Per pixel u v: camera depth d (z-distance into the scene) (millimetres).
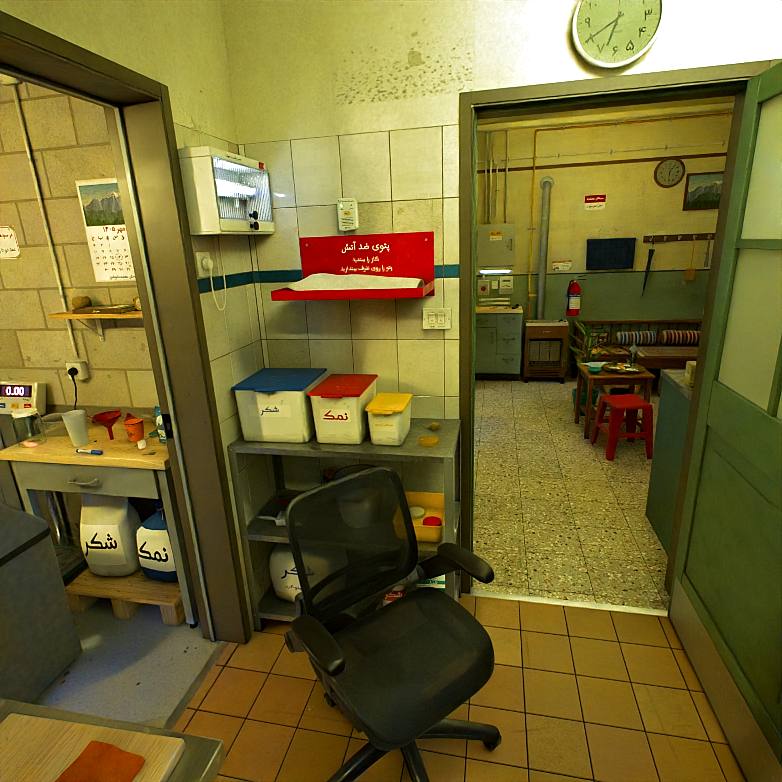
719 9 1551
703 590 1851
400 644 1478
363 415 1912
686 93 1671
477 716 1773
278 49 1852
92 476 2077
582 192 5308
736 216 1631
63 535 2772
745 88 1641
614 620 2182
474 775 1579
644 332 5427
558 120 5099
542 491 3300
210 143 1801
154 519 2334
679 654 1993
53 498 2704
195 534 2000
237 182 1985
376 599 1799
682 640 2009
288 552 2200
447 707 1371
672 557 2278
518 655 2022
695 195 5085
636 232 5313
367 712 1290
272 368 2183
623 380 3922
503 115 1911
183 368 1791
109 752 768
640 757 1611
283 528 2094
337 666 1229
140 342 2360
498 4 1668
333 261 2042
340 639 1522
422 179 1881
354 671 1393
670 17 1582
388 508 1691
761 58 1565
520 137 5278
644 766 1583
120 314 2125
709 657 1768
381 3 1738
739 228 1627
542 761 1612
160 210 1630
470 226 1893
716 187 5027
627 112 4954
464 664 1447
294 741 1713
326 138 1910
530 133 5247
